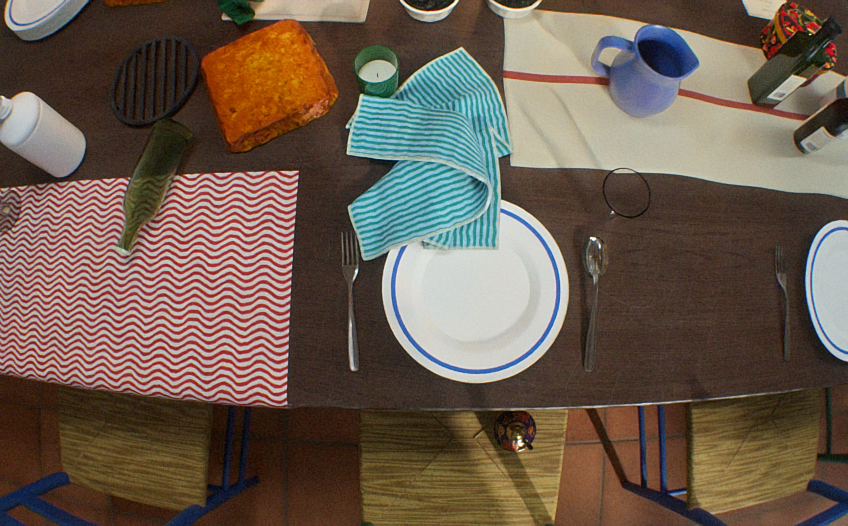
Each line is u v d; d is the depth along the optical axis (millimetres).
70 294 765
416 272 763
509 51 839
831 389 1468
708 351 755
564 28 850
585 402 743
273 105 791
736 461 1007
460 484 1007
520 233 770
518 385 748
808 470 997
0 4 891
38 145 679
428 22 850
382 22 850
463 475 1010
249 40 813
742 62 848
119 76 838
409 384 748
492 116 813
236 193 795
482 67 834
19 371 740
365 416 1030
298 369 750
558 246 783
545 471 1011
